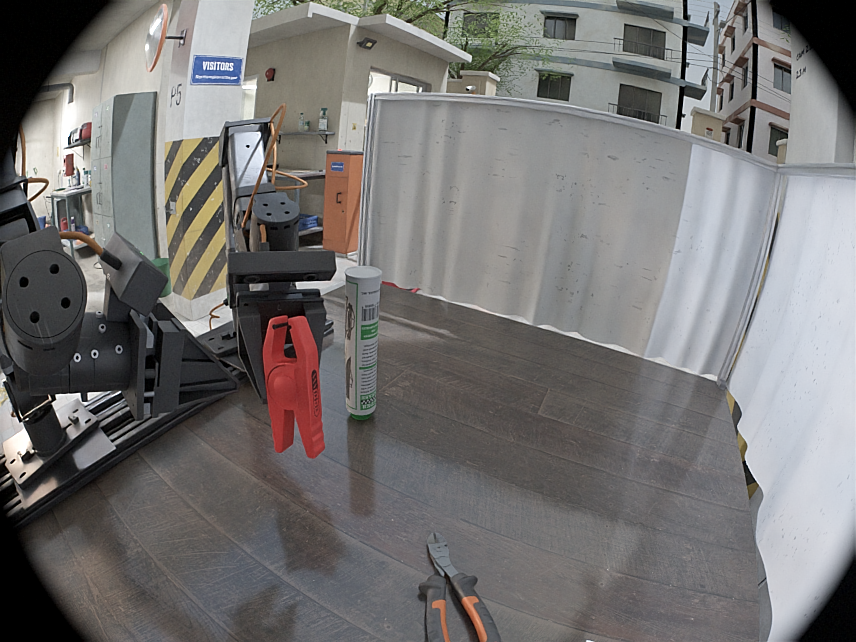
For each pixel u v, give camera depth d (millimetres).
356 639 325
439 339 935
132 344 242
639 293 927
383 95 983
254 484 494
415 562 425
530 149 913
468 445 624
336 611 352
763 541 412
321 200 4255
